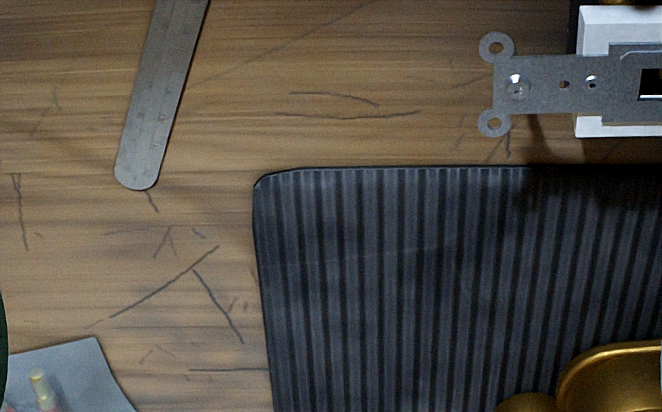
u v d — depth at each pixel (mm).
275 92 290
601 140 297
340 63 282
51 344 373
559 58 249
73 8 271
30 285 351
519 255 328
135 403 396
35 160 311
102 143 305
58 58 283
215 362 377
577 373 358
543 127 295
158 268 343
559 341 357
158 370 382
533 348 360
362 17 271
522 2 265
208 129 301
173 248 337
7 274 347
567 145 300
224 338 368
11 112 297
